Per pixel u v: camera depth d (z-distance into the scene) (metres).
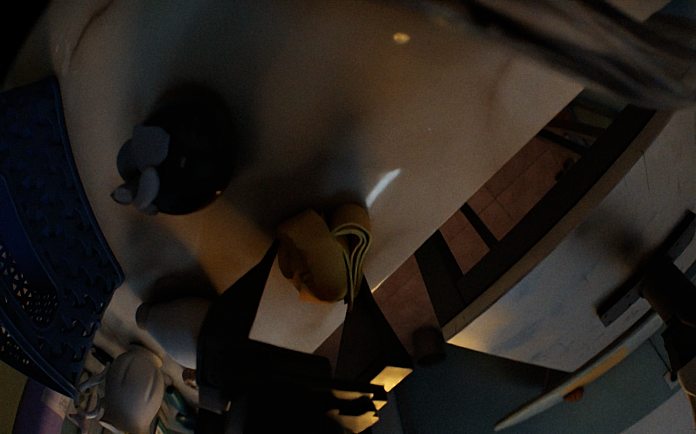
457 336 0.215
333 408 0.099
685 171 0.145
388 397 2.024
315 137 0.120
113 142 0.074
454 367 1.756
